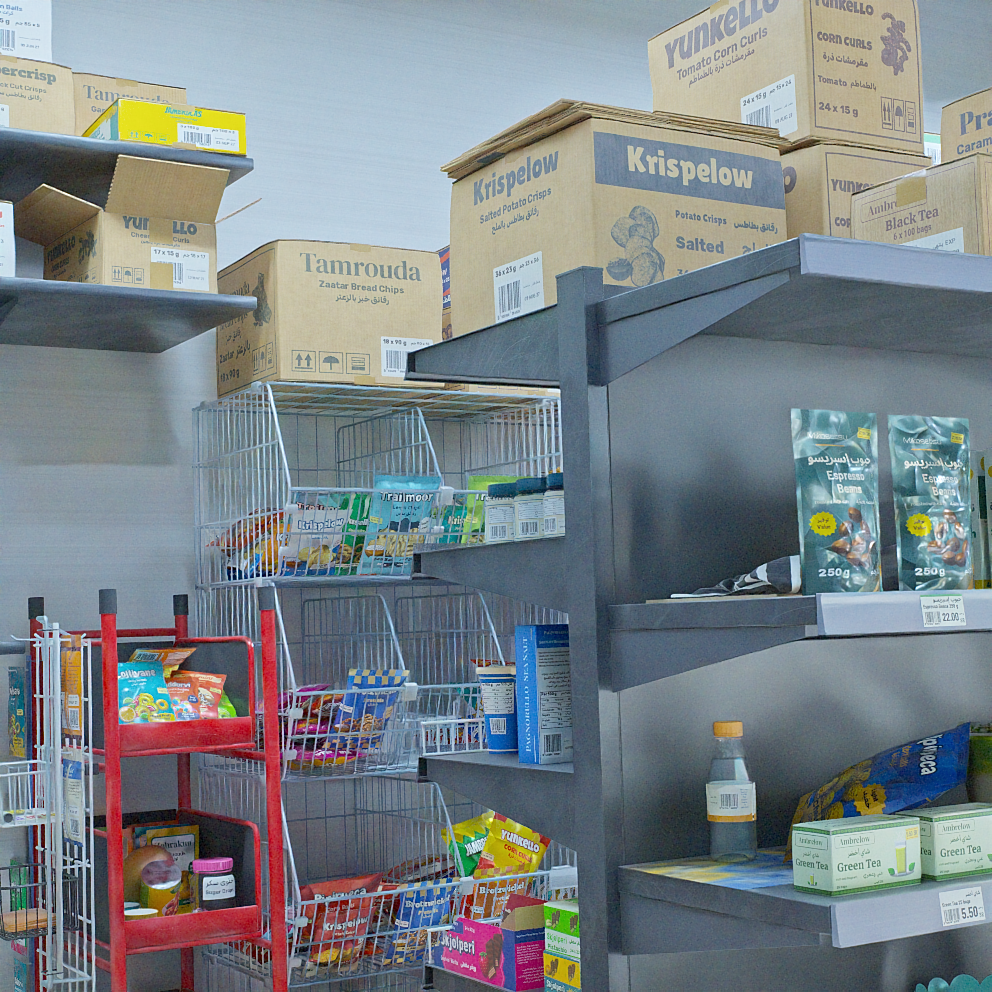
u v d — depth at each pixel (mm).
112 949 2975
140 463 3714
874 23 2434
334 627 3928
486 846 3501
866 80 2416
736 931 1783
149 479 3722
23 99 3246
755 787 2091
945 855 1792
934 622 1747
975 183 1961
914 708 2244
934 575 1829
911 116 2455
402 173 4126
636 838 1991
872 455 1817
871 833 1737
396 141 4125
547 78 4378
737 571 2105
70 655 2941
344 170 4042
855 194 2130
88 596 3628
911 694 2243
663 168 2218
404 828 3980
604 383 2008
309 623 3896
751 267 1770
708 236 2250
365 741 3382
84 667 3243
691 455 2082
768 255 1747
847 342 2200
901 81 2450
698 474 2085
